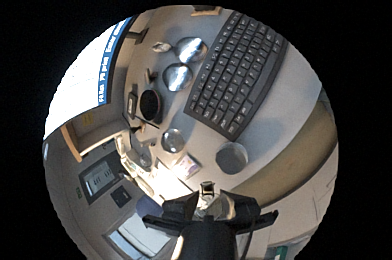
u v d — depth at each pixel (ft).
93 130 0.995
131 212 4.599
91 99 0.374
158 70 0.622
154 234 4.267
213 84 0.437
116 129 1.272
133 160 1.531
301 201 1.120
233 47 0.234
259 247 1.335
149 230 4.337
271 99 0.344
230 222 0.223
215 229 0.175
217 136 0.679
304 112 0.209
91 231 1.597
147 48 0.494
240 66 0.310
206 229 0.178
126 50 0.511
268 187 2.787
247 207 0.237
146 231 4.191
